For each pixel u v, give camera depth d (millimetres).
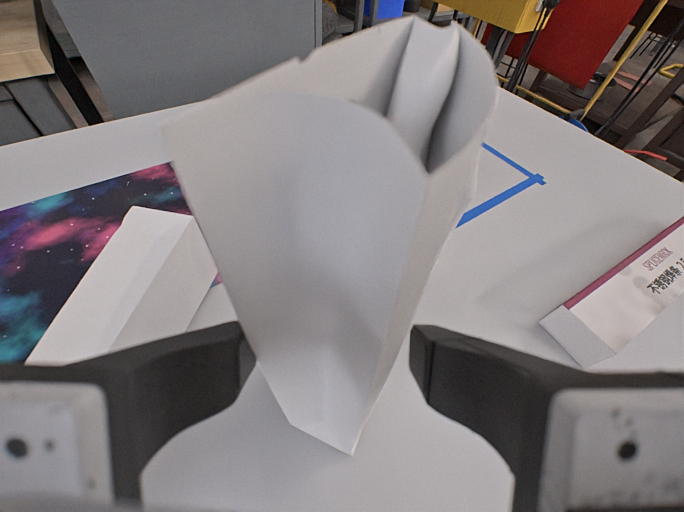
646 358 286
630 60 3193
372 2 2502
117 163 403
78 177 380
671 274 303
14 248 304
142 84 521
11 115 502
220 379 84
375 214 55
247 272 72
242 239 64
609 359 283
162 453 213
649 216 422
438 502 208
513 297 319
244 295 78
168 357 72
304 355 123
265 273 76
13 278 283
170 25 487
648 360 285
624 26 1386
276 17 566
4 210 334
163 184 379
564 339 281
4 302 268
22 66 448
